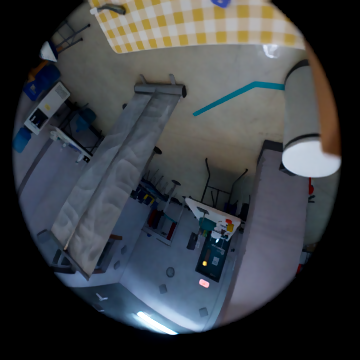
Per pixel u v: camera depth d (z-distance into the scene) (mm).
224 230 2558
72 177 3394
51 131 2428
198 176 3184
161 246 6217
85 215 1039
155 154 3253
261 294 884
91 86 2133
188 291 5097
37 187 2512
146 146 1206
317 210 2107
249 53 932
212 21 285
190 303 4859
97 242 911
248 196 2877
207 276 5206
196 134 1970
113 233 5075
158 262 5909
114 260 5359
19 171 2287
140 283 5628
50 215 3000
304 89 718
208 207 1836
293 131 672
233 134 1657
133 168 1131
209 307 4634
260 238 1086
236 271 1145
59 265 3495
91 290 4179
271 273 940
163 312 4872
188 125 1889
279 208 1151
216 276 5310
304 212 1072
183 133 2088
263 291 891
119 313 3756
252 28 262
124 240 5727
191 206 2129
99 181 1116
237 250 5395
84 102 2700
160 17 320
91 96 2387
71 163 3313
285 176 1263
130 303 4700
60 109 2853
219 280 5036
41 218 2801
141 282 5641
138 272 5876
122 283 5768
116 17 357
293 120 702
